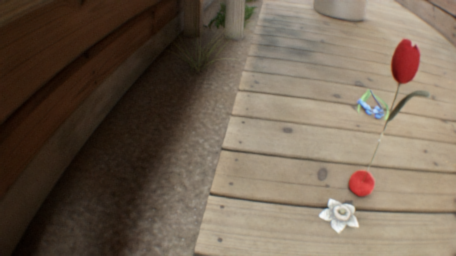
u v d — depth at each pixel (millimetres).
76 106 529
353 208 476
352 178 508
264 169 553
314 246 418
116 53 665
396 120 721
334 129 669
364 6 1505
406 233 431
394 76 385
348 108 751
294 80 856
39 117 416
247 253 406
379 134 674
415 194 506
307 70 921
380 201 494
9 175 347
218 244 416
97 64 587
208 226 441
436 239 415
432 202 487
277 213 470
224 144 604
